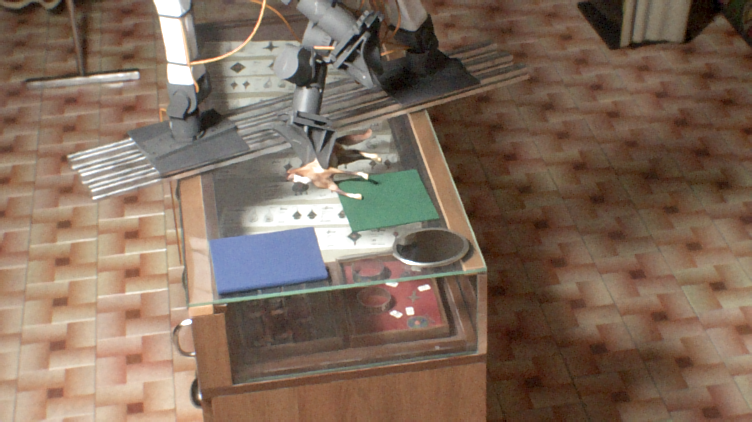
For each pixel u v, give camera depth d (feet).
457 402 9.131
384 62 10.672
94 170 9.507
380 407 9.046
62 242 14.050
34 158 15.434
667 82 16.496
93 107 16.368
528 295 13.100
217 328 8.517
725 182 14.638
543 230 13.990
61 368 12.405
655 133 15.535
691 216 14.128
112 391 12.115
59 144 15.688
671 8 16.860
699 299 12.976
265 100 10.264
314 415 8.991
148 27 18.117
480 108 16.097
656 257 13.553
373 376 8.911
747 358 12.251
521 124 15.765
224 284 8.478
